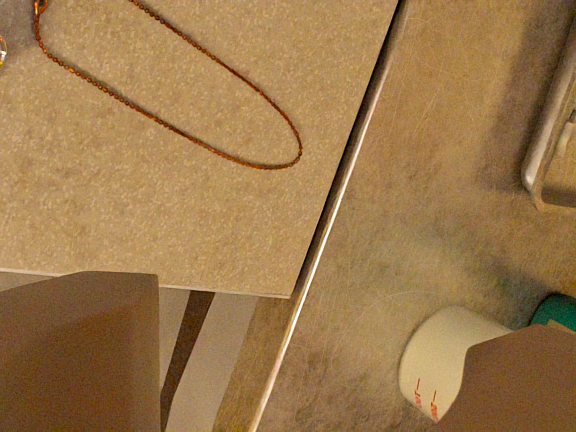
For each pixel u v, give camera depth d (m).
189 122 0.634
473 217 0.834
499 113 0.809
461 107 0.779
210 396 0.854
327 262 0.751
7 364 0.123
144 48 0.597
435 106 0.762
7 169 0.570
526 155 0.842
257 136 0.671
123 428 0.153
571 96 0.806
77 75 0.574
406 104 0.743
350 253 0.762
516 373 0.132
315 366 0.783
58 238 0.607
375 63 0.711
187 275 0.676
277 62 0.659
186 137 0.635
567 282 0.954
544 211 0.838
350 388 0.817
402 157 0.759
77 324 0.138
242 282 0.707
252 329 0.778
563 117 0.809
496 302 0.896
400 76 0.729
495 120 0.809
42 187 0.588
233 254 0.694
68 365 0.138
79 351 0.140
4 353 0.124
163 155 0.631
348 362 0.804
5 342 0.128
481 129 0.802
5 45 0.520
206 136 0.646
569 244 0.934
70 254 0.616
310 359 0.776
